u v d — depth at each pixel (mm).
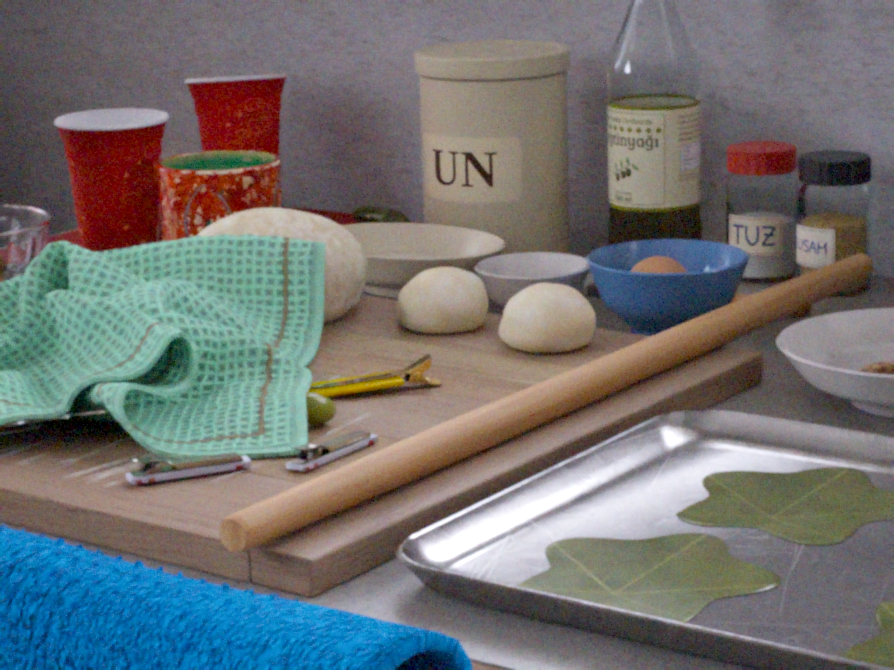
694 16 1584
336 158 1810
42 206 2030
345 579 971
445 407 1170
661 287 1324
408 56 1744
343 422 1149
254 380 1189
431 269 1335
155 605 602
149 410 1169
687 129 1505
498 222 1549
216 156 1556
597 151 1657
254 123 1724
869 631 888
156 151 1565
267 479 1060
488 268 1447
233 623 585
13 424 1107
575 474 1073
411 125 1757
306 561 951
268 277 1313
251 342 1200
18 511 1056
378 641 561
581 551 988
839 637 883
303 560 952
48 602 617
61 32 1968
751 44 1561
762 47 1557
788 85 1551
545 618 915
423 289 1315
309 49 1802
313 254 1318
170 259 1329
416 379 1203
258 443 1102
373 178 1791
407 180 1771
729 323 1266
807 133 1550
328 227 1356
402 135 1764
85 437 1137
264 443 1102
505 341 1277
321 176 1823
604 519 1030
